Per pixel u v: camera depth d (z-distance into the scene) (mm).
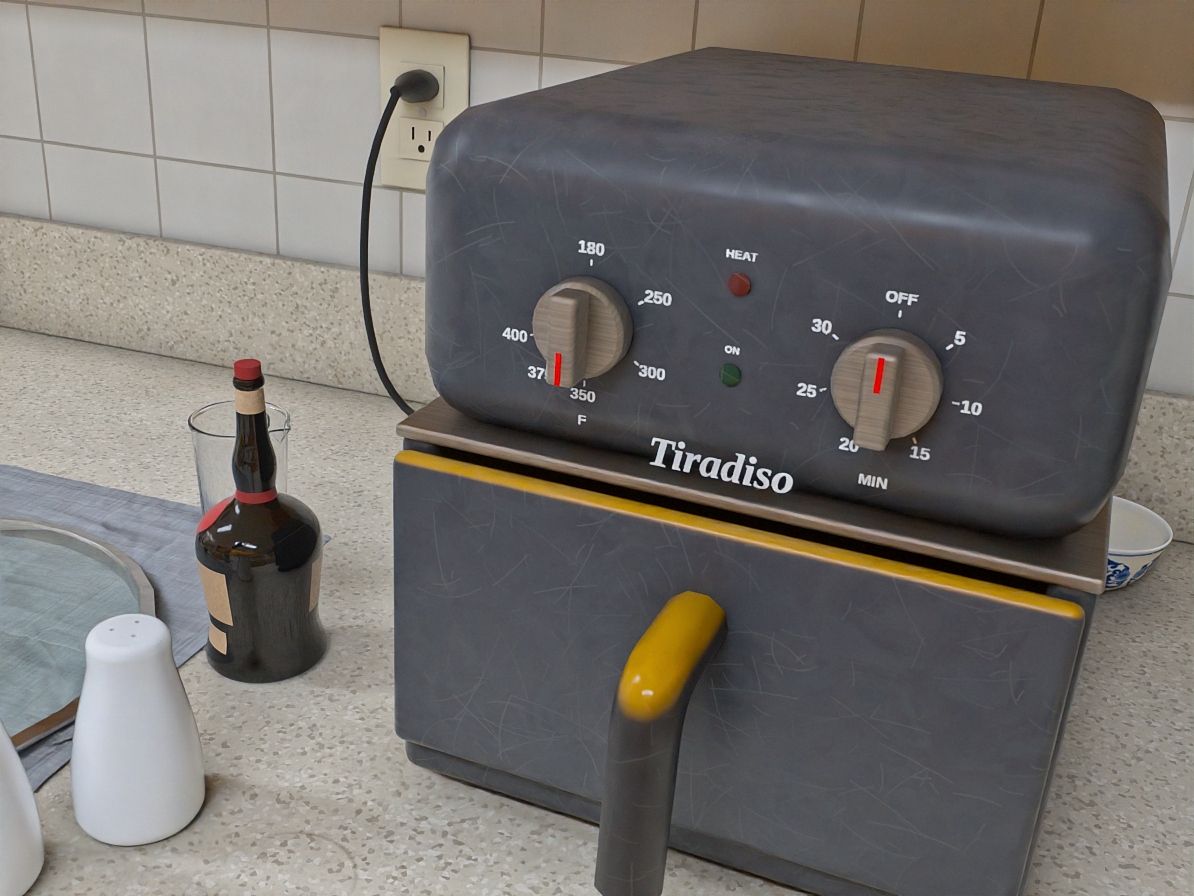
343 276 987
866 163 422
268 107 967
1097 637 739
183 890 513
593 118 460
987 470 426
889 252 414
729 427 457
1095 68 781
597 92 508
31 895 506
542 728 523
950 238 407
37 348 1070
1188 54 763
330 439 933
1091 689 688
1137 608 773
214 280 1025
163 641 516
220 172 1001
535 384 481
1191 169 785
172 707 524
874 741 466
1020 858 461
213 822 551
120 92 1003
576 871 536
